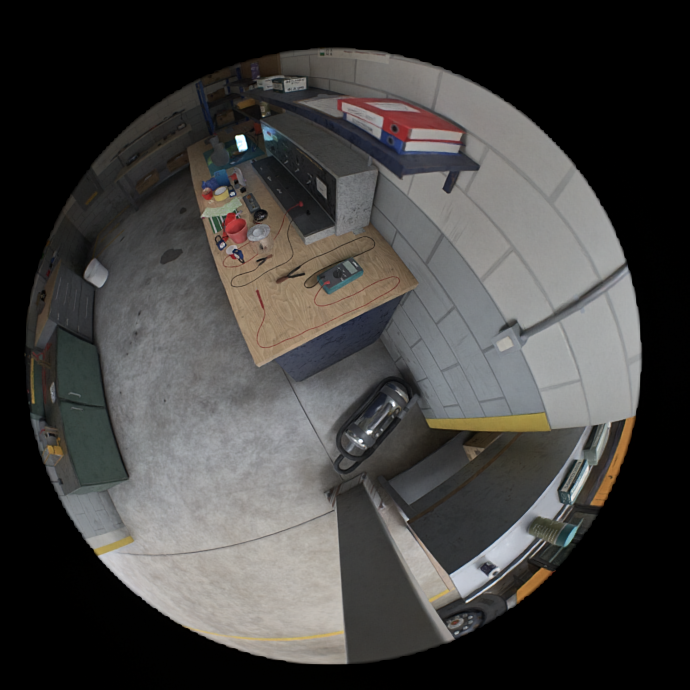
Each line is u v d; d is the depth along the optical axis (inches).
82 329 64.70
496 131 9.82
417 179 25.22
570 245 11.09
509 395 29.50
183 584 49.67
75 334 58.98
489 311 27.31
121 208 94.84
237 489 63.70
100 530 35.91
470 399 41.20
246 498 63.10
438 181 22.33
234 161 49.73
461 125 12.77
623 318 7.09
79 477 31.80
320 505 63.16
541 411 23.25
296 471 65.61
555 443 22.55
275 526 61.08
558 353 18.03
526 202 13.37
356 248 41.65
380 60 9.13
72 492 29.54
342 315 38.56
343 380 71.87
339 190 31.12
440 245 29.84
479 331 31.18
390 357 73.52
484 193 17.57
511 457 29.78
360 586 19.46
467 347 35.74
